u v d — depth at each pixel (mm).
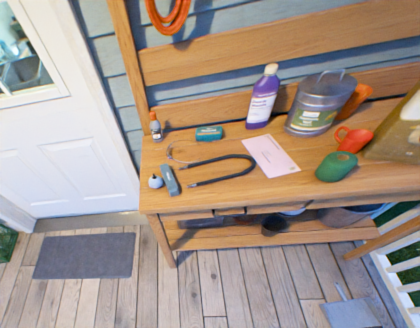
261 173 718
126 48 643
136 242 1658
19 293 1621
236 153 782
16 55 3402
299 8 599
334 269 1317
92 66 701
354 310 1193
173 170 796
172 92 807
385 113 750
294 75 751
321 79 649
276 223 1184
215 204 696
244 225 1273
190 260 1509
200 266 1475
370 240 1143
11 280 1690
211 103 812
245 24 630
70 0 579
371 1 563
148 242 1639
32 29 714
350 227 1158
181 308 1363
